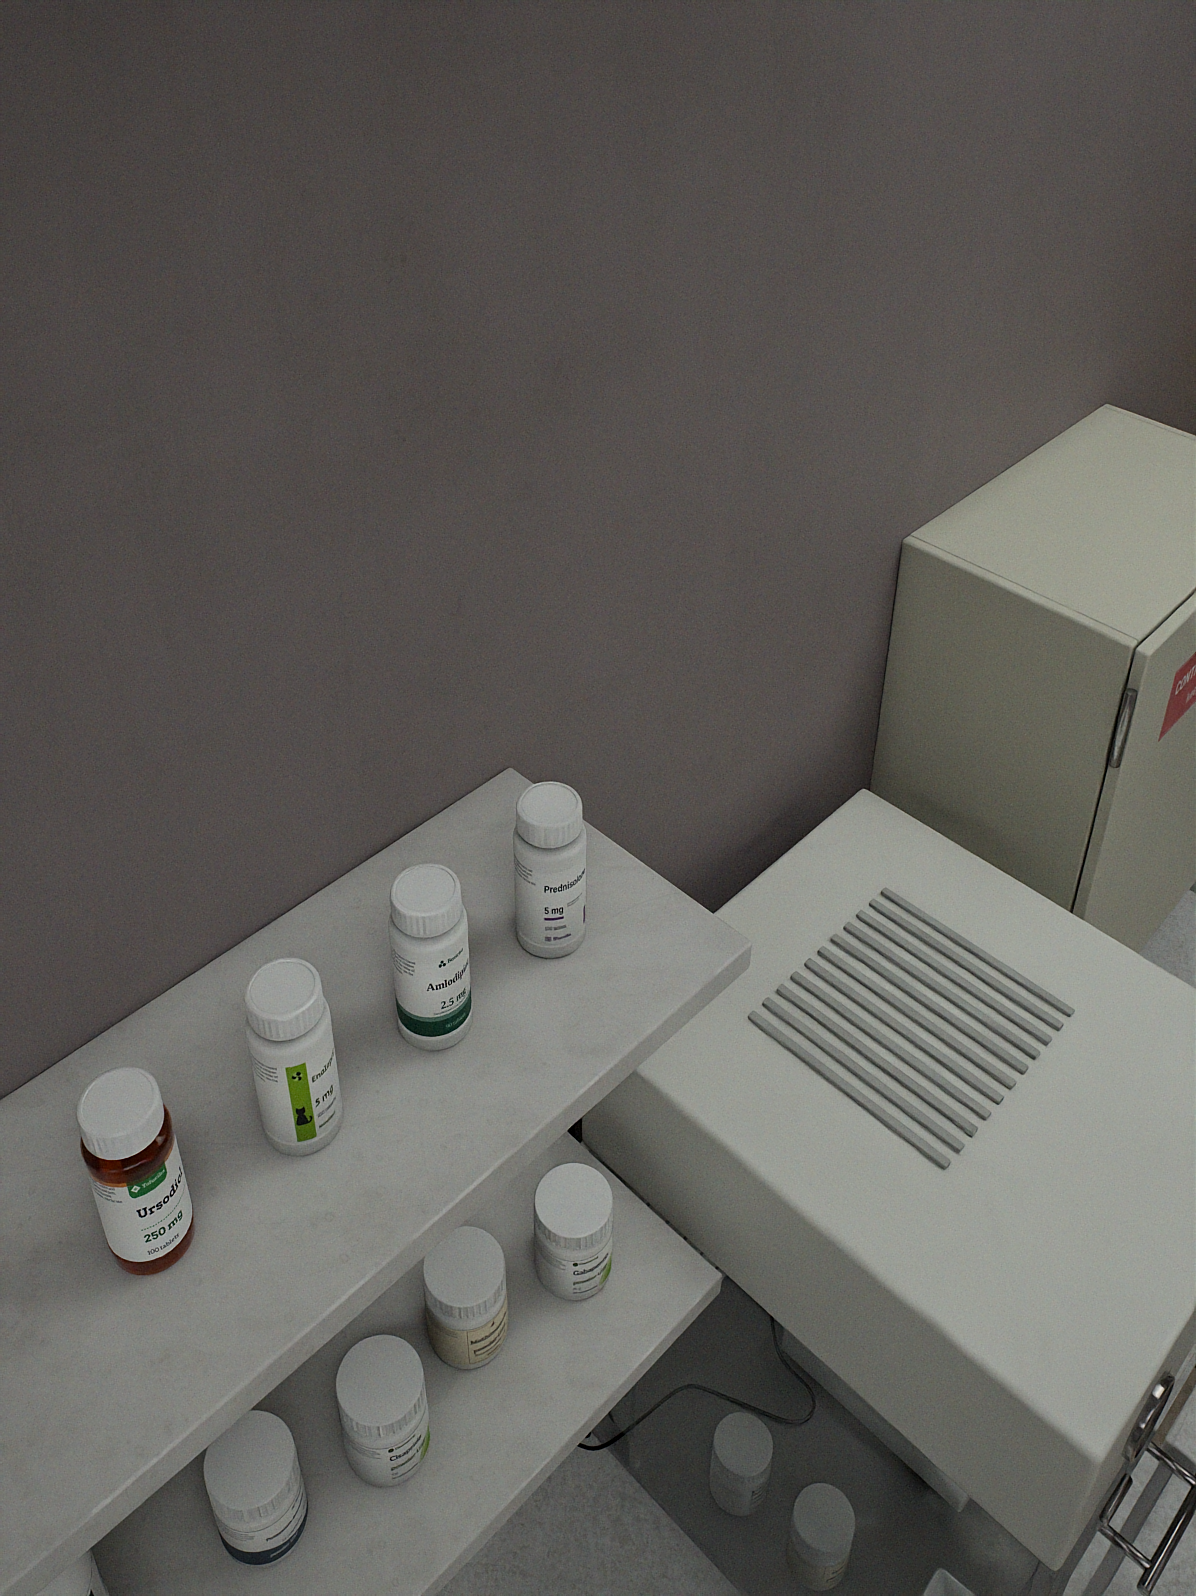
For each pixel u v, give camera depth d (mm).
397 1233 691
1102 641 1187
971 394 1314
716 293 968
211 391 696
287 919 870
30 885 725
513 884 893
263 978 699
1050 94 1216
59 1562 576
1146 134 1395
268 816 836
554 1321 997
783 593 1189
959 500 1379
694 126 887
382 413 785
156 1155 693
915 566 1315
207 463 710
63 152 593
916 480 1294
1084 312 1439
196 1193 710
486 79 749
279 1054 687
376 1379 886
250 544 750
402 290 762
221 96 638
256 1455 846
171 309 661
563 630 982
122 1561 864
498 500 883
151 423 677
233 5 625
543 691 991
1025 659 1257
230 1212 701
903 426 1238
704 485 1044
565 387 890
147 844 774
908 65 1037
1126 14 1268
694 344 972
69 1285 668
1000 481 1412
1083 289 1416
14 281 598
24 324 609
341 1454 920
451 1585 1286
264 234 684
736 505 1086
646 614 1050
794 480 1135
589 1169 1013
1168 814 1418
